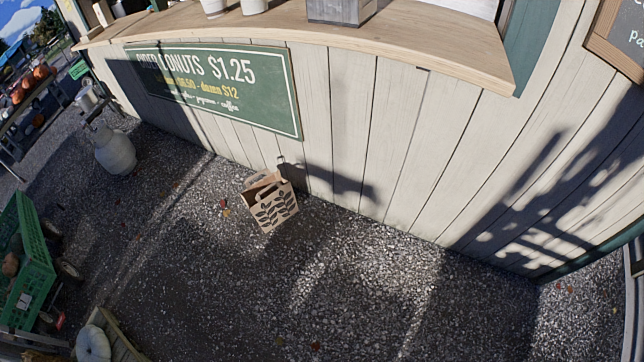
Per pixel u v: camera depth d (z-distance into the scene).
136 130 1.930
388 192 1.008
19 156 2.029
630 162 0.297
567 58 0.298
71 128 2.234
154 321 0.979
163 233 1.291
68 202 1.487
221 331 0.970
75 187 1.585
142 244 1.247
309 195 1.390
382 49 0.338
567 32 0.262
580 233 0.561
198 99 1.134
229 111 1.084
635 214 0.344
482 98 0.502
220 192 1.444
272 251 1.209
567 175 0.477
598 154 0.368
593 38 0.217
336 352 0.901
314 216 1.311
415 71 0.551
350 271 1.123
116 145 1.391
